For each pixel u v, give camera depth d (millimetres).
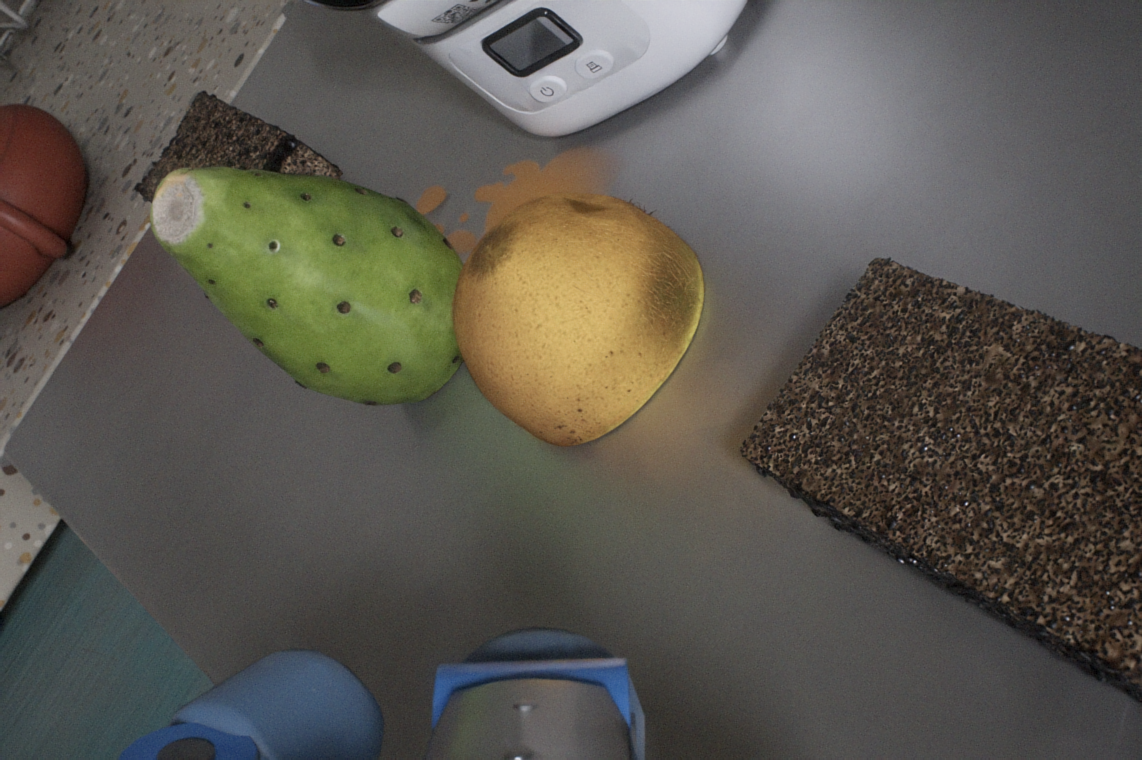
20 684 712
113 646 727
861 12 394
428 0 399
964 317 289
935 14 374
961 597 289
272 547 462
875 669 294
